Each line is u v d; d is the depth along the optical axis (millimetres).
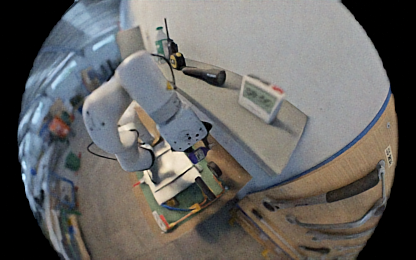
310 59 103
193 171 584
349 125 83
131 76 109
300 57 119
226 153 689
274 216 509
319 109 143
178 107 189
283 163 120
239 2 107
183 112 204
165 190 517
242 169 620
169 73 317
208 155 686
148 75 123
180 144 253
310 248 199
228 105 190
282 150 131
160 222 429
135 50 903
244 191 863
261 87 129
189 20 253
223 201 515
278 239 482
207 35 264
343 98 79
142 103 149
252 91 147
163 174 572
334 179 123
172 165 606
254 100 154
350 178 76
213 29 229
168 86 162
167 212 468
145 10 361
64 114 2110
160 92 150
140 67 109
